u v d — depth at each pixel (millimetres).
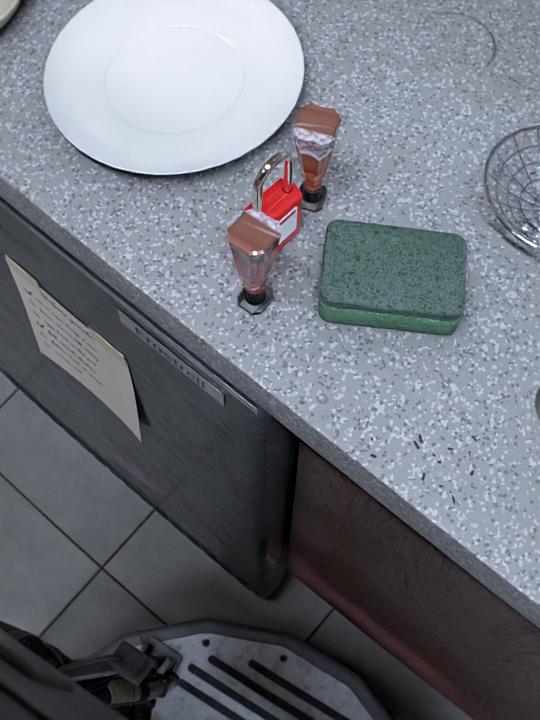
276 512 958
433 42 701
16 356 1245
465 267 595
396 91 683
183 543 1455
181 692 1133
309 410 591
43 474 1493
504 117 676
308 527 1001
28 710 155
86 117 656
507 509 568
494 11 715
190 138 654
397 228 605
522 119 675
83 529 1461
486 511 568
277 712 1125
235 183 651
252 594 1427
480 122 673
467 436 586
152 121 664
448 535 565
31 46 698
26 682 187
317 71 689
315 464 804
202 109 668
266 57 678
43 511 1471
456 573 762
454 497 571
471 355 606
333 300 586
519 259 632
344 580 1081
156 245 633
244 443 737
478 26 709
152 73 680
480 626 834
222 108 668
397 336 610
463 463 579
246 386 620
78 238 635
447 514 567
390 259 596
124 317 698
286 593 1428
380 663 1389
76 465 1500
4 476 1493
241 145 643
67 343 919
